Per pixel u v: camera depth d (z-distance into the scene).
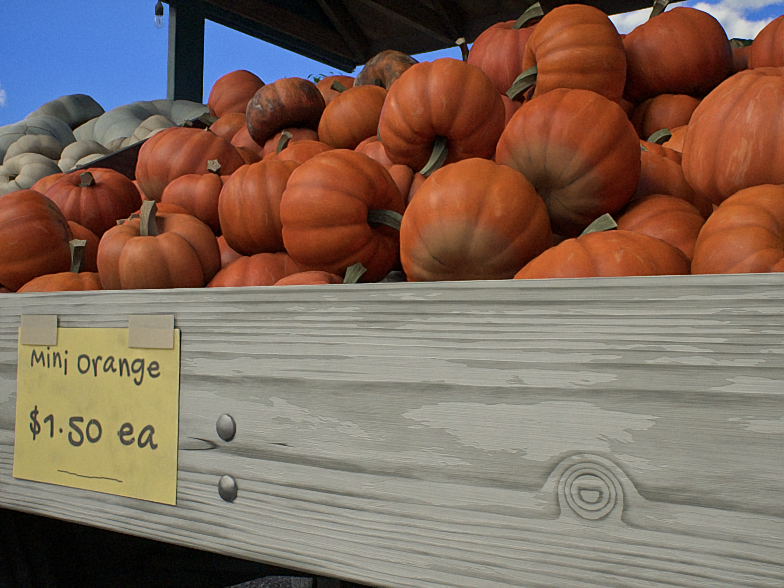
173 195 0.950
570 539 0.487
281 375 0.612
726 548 0.441
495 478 0.515
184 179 0.955
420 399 0.547
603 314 0.482
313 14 3.903
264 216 0.780
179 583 1.861
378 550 0.560
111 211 1.127
